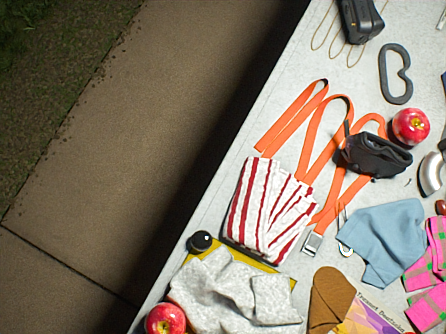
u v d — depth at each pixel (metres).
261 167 1.000
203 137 1.806
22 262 1.683
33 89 1.853
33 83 1.859
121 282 1.669
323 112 1.051
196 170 1.774
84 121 1.822
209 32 1.921
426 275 0.945
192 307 0.937
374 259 0.958
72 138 1.804
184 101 1.843
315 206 0.981
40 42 1.906
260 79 1.868
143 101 1.843
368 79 1.073
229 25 1.930
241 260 0.968
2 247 1.696
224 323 0.904
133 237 1.710
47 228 1.716
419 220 0.967
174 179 1.765
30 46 1.902
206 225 0.987
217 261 0.963
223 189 1.006
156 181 1.763
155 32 1.921
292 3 1.960
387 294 0.950
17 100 1.840
